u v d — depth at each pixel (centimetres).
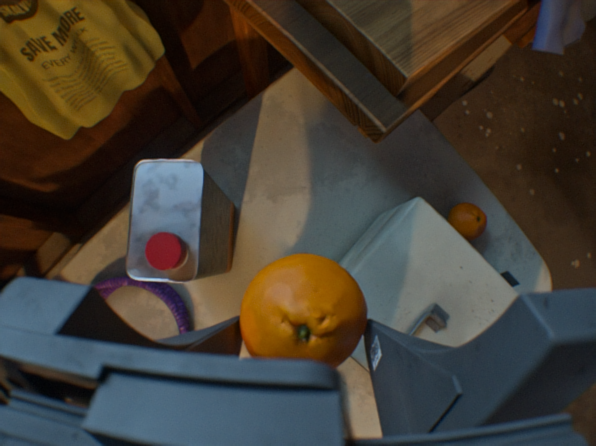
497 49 66.4
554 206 124.6
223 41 96.0
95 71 46.6
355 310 12.7
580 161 127.8
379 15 28.7
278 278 12.9
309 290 12.4
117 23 42.8
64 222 97.8
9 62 35.4
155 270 26.1
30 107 42.4
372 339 13.3
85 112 51.7
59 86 43.7
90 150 91.0
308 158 47.3
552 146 128.0
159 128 110.4
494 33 33.3
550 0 29.1
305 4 32.0
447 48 28.7
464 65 33.1
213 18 83.9
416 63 28.2
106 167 104.4
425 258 32.2
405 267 32.1
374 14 28.7
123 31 44.6
